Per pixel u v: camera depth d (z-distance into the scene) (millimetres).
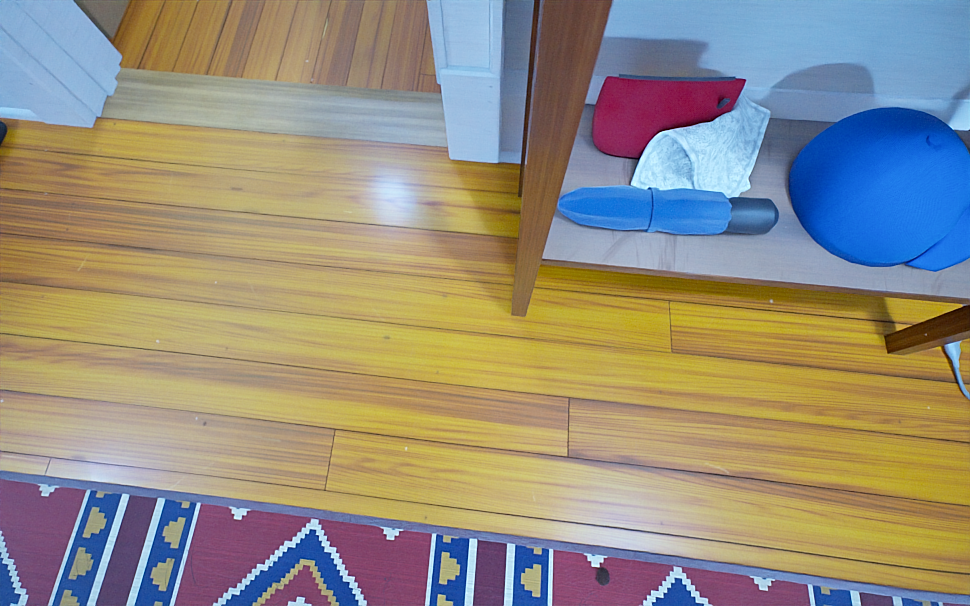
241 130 947
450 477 720
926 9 579
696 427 737
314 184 901
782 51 649
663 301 807
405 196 888
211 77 994
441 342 792
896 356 768
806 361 768
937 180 507
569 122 353
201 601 667
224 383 776
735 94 563
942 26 596
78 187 909
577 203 583
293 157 923
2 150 941
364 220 872
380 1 1058
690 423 739
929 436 726
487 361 779
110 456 741
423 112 946
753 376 761
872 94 698
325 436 744
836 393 750
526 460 726
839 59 652
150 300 828
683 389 757
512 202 878
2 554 693
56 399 773
